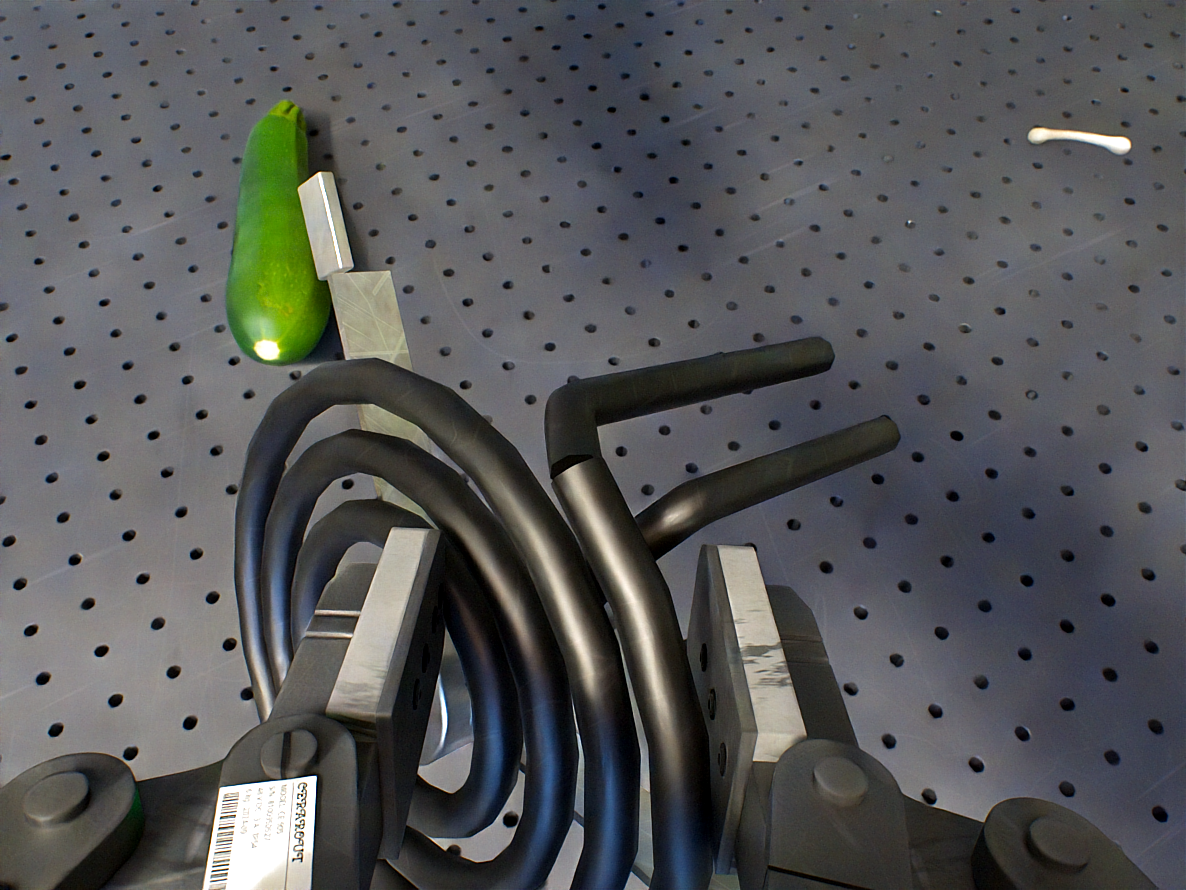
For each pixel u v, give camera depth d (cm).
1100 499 43.3
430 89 59.8
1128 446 44.9
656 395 12.3
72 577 41.6
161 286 50.9
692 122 57.8
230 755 8.4
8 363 48.1
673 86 60.2
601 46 62.0
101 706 38.5
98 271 51.8
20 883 7.1
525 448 45.1
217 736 37.8
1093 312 49.4
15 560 42.1
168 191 54.9
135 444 45.4
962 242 52.2
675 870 10.5
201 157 56.4
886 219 53.2
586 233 52.8
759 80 60.2
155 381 47.4
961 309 49.6
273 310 43.4
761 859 8.9
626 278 50.9
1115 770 36.8
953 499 44.0
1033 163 55.7
